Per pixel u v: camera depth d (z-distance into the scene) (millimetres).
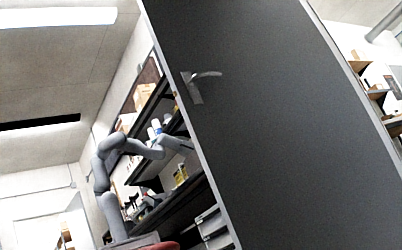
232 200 1225
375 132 1676
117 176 4856
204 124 1335
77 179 6365
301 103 1573
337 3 4927
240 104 1443
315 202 1343
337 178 1441
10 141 4902
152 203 2874
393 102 5026
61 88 4314
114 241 1879
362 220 1384
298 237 1243
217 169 1263
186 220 2846
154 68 3485
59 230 7513
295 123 1501
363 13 5483
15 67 3601
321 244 1261
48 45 3540
